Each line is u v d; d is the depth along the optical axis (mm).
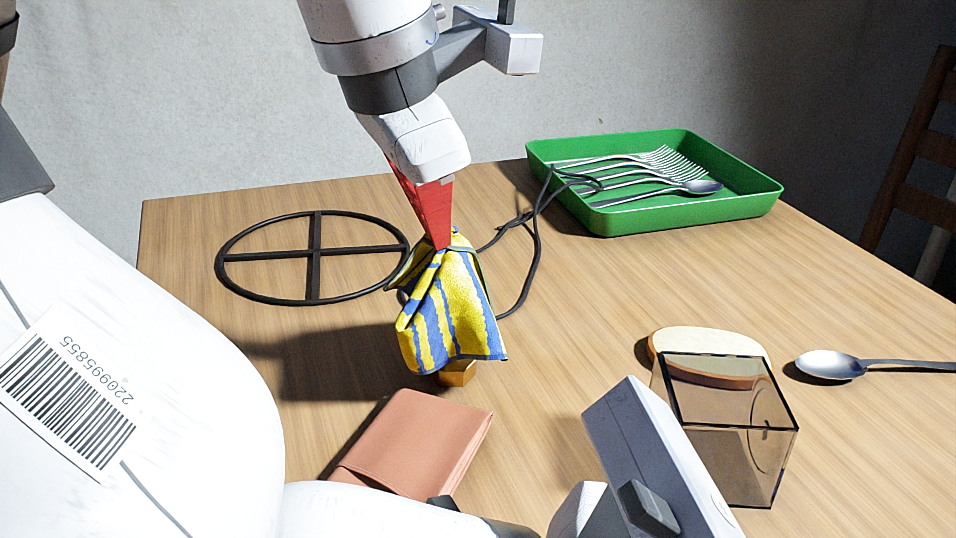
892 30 1511
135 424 125
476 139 1283
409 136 419
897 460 533
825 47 1468
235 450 145
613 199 905
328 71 422
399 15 397
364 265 756
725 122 1471
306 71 1117
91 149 1060
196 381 143
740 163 952
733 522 209
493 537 230
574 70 1286
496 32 438
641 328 672
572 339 653
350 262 761
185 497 129
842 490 506
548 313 689
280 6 1057
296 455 517
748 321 689
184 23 1022
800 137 1568
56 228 128
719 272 770
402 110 433
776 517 483
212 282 716
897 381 616
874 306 721
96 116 1040
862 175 1702
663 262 785
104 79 1020
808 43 1447
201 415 140
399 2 394
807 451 538
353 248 775
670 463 215
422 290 521
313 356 618
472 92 1235
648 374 613
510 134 1303
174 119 1081
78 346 120
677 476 210
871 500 499
